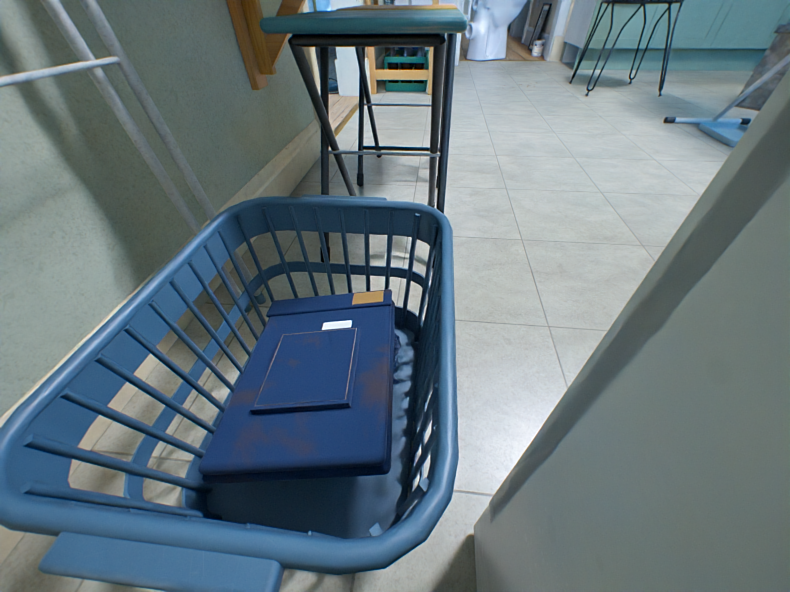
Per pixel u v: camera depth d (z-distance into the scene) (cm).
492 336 60.2
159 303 35.3
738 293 7.3
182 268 38.4
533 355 57.0
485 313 64.6
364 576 35.5
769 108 6.9
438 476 20.5
